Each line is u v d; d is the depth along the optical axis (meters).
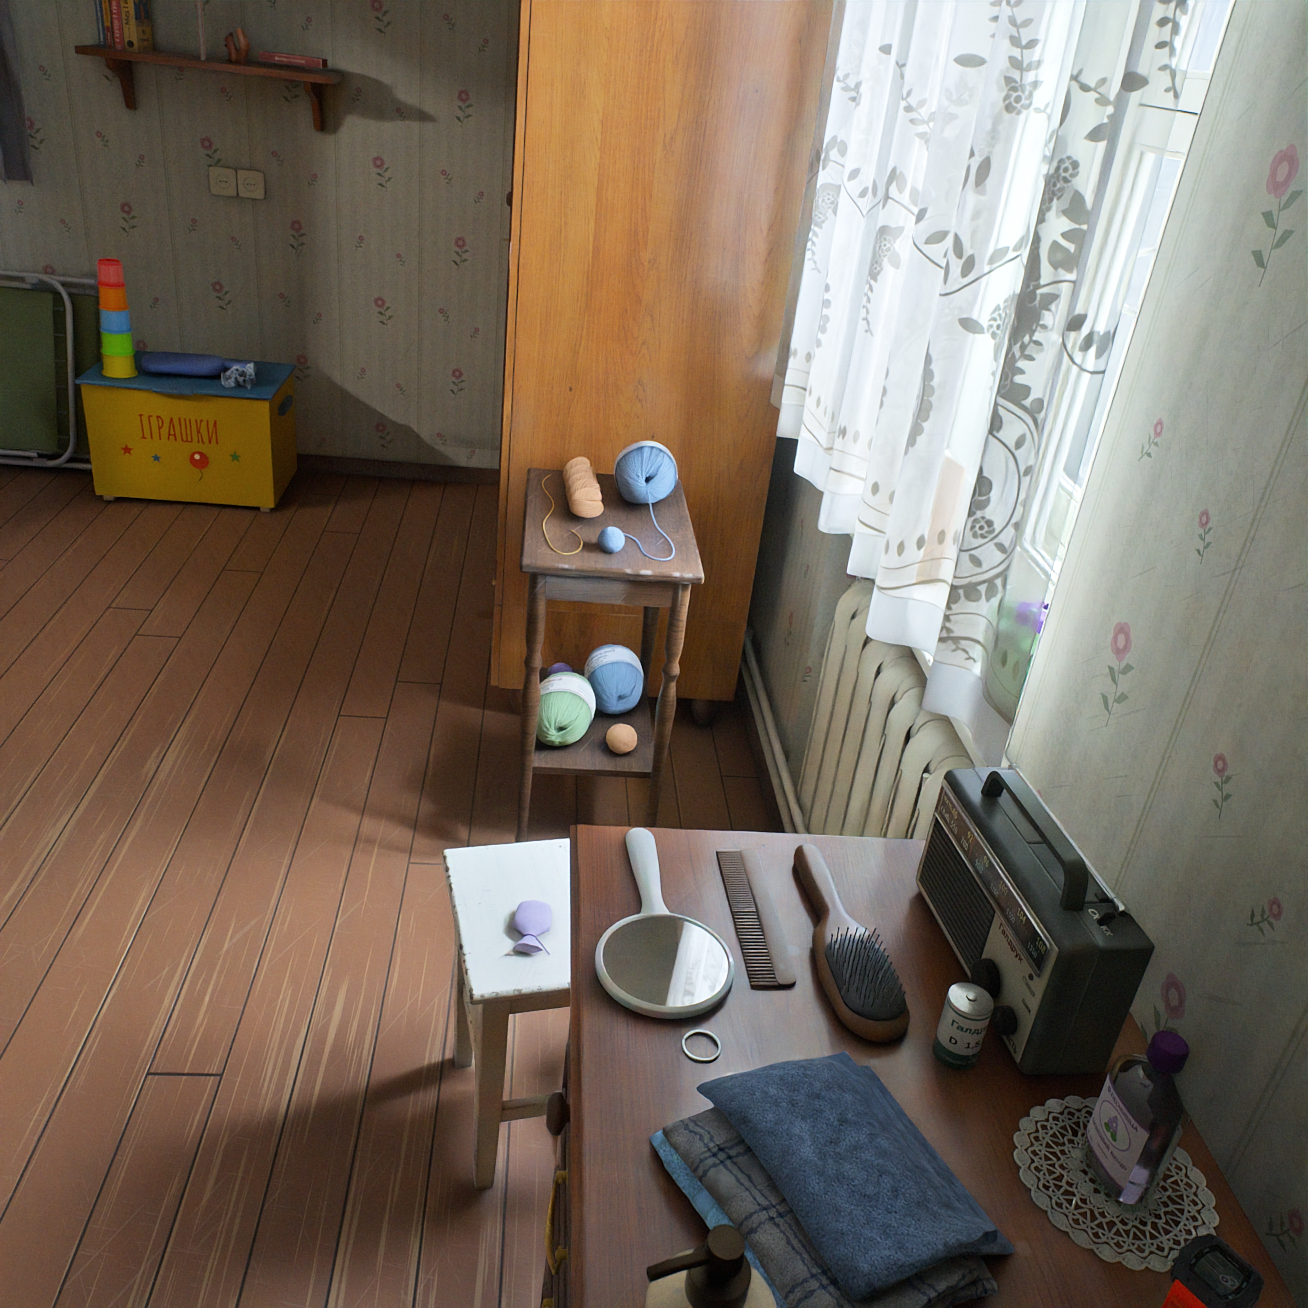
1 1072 1.835
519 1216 1.708
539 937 1.620
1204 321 1.064
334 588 3.407
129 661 2.936
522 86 2.196
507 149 3.751
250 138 3.689
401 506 4.002
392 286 3.931
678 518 2.295
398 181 3.776
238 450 3.724
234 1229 1.647
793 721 2.559
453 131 3.716
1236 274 1.020
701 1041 0.897
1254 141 1.007
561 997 1.601
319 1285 1.589
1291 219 0.950
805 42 2.190
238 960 2.090
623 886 1.046
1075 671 1.267
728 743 2.894
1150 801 1.103
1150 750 1.108
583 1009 0.913
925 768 1.745
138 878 2.249
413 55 3.607
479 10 3.561
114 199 3.749
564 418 2.506
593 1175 0.784
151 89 3.607
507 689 3.009
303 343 4.002
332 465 4.201
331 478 4.159
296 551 3.600
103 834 2.350
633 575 2.061
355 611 3.296
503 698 2.968
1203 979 1.004
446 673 3.048
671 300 2.401
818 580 2.414
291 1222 1.664
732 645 2.803
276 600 3.304
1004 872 0.918
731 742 2.899
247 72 3.425
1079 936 0.845
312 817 2.466
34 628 3.029
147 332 3.952
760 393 2.508
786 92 2.229
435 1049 1.960
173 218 3.786
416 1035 1.982
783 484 2.813
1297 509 0.918
